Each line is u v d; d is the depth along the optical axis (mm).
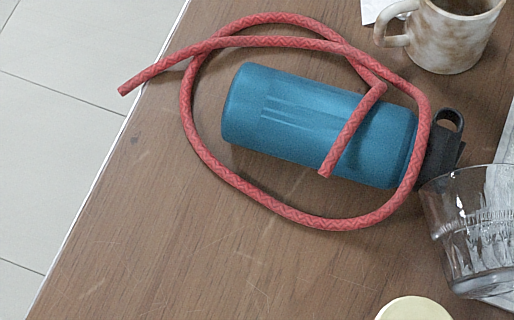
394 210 918
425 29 974
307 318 914
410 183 906
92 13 1940
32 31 1920
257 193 954
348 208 961
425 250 944
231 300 920
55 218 1760
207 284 926
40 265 1722
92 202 958
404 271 935
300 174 975
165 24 1933
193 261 935
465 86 1020
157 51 1907
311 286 927
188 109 991
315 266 935
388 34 1044
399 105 1009
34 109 1849
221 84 1015
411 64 1030
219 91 1012
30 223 1755
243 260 936
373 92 925
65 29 1923
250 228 950
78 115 1846
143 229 947
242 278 929
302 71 1023
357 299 923
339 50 1016
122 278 926
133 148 983
